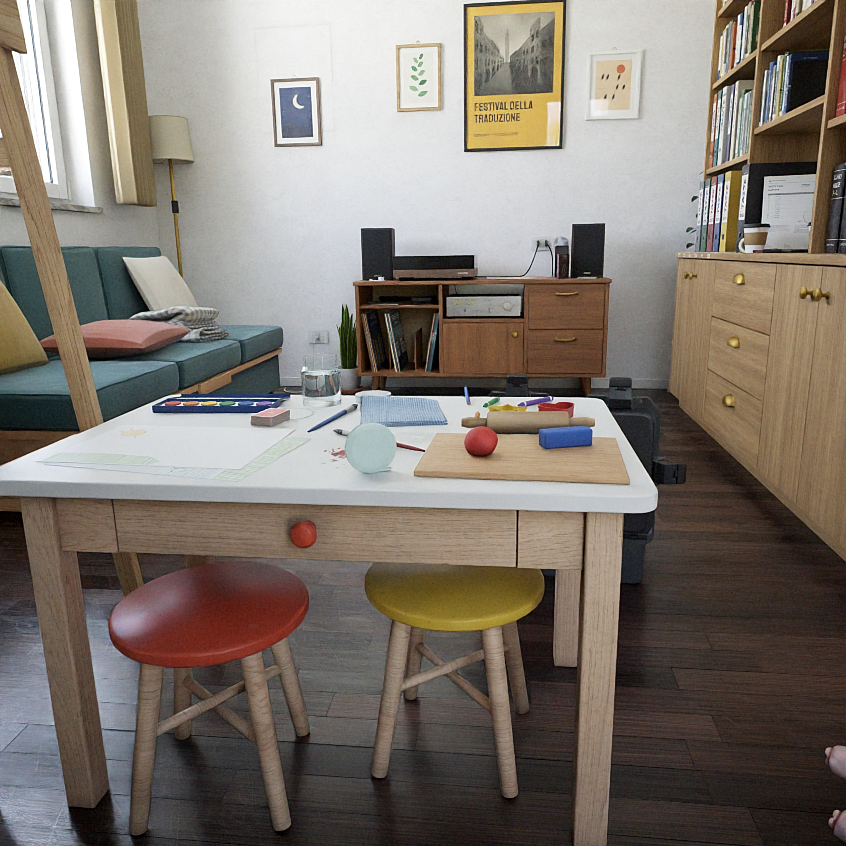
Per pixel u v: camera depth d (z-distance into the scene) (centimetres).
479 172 391.4
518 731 119.7
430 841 97.7
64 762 102.9
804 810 102.0
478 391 406.9
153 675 96.7
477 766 111.7
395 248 406.5
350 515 89.3
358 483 85.7
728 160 305.7
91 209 347.9
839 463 174.6
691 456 274.4
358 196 402.2
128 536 93.9
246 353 336.3
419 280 371.3
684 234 386.1
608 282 352.8
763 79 263.1
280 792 99.1
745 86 292.9
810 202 253.9
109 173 368.4
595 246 360.8
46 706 128.4
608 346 405.0
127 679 136.2
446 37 377.5
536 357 367.0
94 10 353.4
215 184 410.3
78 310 309.3
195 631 95.1
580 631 90.1
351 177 400.2
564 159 384.6
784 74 243.8
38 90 334.2
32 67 331.8
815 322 189.3
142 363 256.2
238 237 415.9
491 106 382.1
